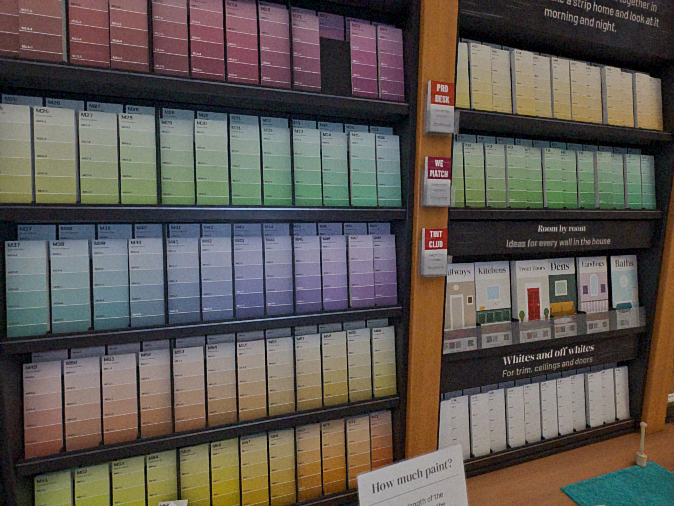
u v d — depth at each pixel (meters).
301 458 0.667
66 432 0.532
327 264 0.636
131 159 0.510
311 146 0.597
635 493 0.725
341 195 0.618
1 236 0.484
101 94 0.502
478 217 0.687
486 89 0.680
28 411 0.519
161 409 0.573
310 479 0.671
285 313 0.608
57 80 0.459
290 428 0.665
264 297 0.602
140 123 0.514
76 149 0.493
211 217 0.535
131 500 0.581
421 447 0.694
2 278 0.483
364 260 0.649
